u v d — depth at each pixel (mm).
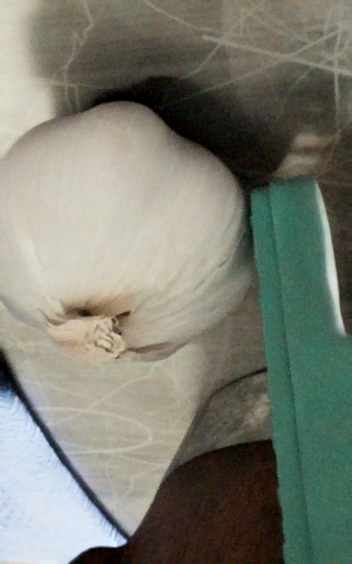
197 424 259
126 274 170
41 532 355
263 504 214
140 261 170
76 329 168
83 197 168
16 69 192
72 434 303
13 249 173
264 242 168
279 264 164
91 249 169
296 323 156
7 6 181
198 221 172
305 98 181
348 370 149
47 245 170
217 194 175
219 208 174
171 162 174
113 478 320
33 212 170
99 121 173
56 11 179
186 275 171
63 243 170
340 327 156
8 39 187
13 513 347
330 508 137
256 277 224
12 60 190
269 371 153
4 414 291
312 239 166
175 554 217
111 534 344
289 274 162
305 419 146
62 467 317
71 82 191
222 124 191
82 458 314
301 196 171
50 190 170
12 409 288
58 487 322
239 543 208
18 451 308
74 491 324
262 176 199
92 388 279
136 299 171
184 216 172
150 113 177
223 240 174
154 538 229
